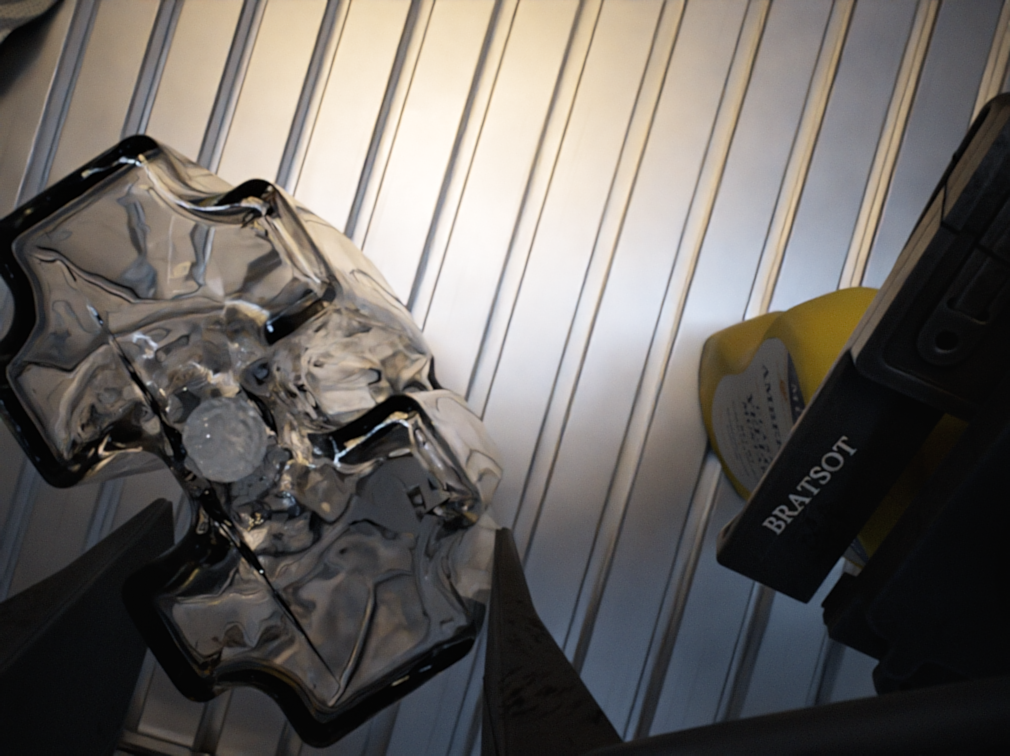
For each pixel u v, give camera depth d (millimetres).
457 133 387
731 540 172
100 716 146
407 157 386
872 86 385
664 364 387
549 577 382
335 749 382
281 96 388
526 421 384
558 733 114
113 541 150
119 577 148
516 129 386
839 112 385
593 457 383
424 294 397
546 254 385
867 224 396
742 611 381
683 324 384
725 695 392
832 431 157
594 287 396
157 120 388
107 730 149
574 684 124
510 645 131
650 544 382
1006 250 132
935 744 77
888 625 144
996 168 128
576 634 393
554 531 382
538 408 384
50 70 389
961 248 136
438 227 398
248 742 382
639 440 395
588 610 394
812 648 380
